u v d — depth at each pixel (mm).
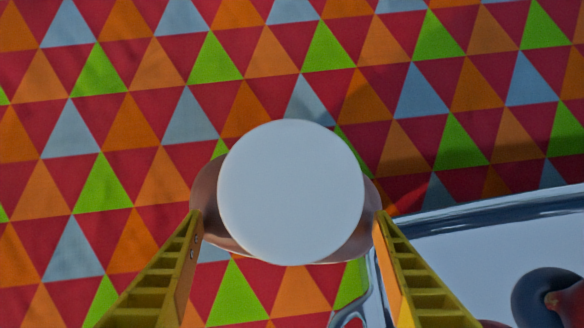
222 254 340
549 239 338
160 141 358
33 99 362
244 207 112
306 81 371
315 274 339
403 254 172
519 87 375
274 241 110
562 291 317
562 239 339
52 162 352
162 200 348
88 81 367
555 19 389
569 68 380
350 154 114
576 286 305
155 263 167
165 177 352
